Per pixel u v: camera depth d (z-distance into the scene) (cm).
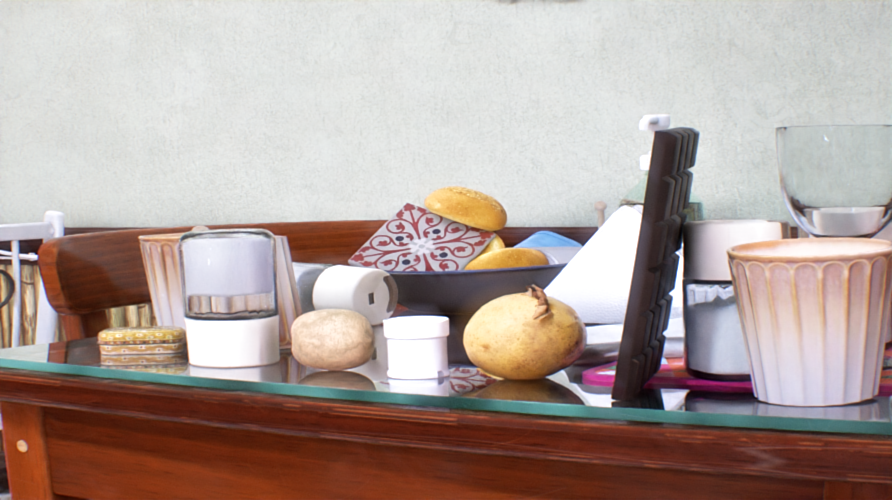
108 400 92.3
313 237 154.1
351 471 85.5
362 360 89.5
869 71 135.1
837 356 70.2
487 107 158.6
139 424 94.9
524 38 155.4
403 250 128.3
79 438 98.3
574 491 77.4
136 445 95.2
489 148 158.9
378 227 155.5
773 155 141.3
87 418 97.7
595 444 73.3
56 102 195.6
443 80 161.4
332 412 82.3
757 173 142.4
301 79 172.1
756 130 142.0
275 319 94.5
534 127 155.6
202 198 181.9
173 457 93.4
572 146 153.4
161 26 183.9
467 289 122.2
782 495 70.9
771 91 140.8
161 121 184.9
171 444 93.4
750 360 73.8
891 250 70.3
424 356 85.8
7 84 201.1
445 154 162.0
